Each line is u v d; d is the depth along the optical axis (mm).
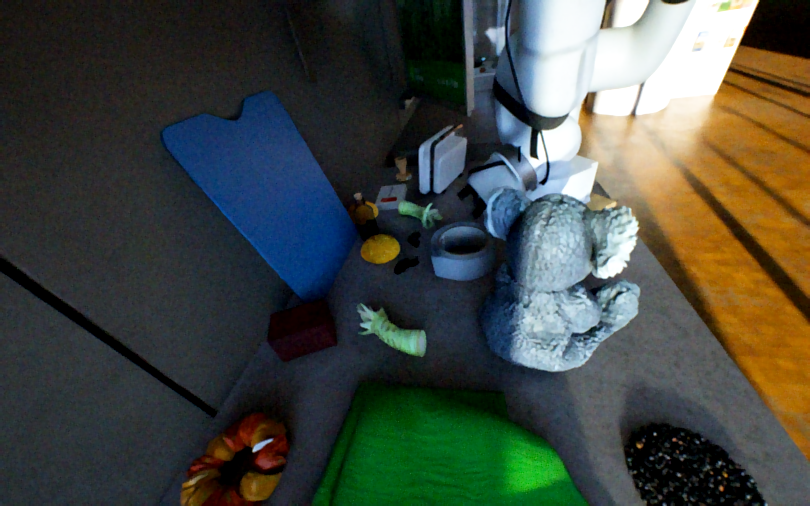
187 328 323
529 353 310
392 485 254
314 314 390
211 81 358
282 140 459
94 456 244
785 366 1112
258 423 312
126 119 270
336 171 676
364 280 507
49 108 221
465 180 757
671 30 337
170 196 308
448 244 531
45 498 216
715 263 1551
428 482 259
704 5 2990
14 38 205
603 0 265
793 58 4414
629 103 3478
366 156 864
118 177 263
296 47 532
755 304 1331
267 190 411
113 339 262
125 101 270
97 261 248
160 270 297
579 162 553
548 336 306
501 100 392
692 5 318
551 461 248
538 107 341
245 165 384
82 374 237
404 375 357
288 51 508
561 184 520
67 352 229
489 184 412
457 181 760
